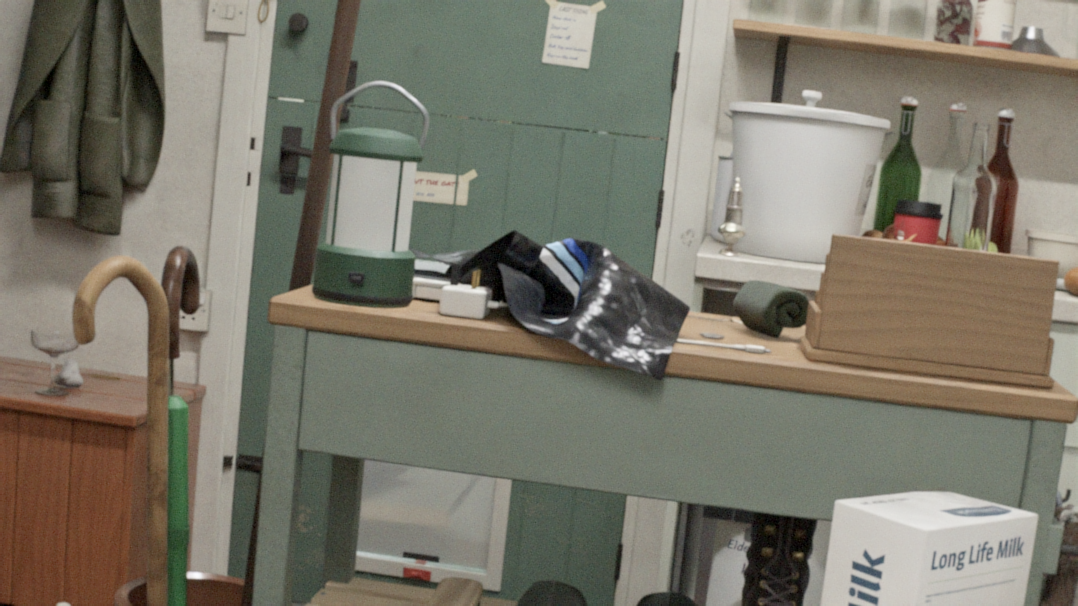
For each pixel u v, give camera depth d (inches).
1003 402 58.76
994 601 29.61
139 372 130.97
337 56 66.66
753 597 67.23
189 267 71.97
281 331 61.98
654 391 60.65
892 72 121.16
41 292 131.41
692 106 122.57
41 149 124.47
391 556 131.33
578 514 127.61
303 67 126.81
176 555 70.09
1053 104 119.92
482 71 125.08
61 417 115.59
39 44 123.88
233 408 130.23
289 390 62.18
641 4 123.06
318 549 130.60
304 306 61.69
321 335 62.04
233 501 131.46
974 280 59.85
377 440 62.18
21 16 129.30
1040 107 120.06
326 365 62.14
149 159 127.98
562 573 128.25
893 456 59.77
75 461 115.80
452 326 61.04
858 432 59.85
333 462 74.21
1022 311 59.81
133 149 127.07
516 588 128.84
